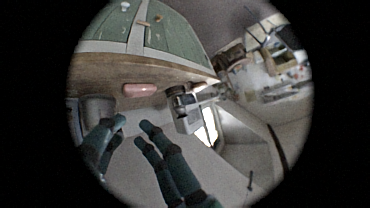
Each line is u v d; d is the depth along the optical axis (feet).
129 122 1.494
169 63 0.504
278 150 1.954
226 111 4.676
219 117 5.053
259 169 1.538
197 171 1.213
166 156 0.193
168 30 0.754
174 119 1.441
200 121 1.516
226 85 5.044
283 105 3.782
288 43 0.683
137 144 0.258
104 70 0.232
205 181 1.015
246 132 3.695
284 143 2.171
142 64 0.351
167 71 0.527
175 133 2.051
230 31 2.597
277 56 3.446
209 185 0.933
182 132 1.308
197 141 2.025
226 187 0.877
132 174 0.726
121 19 0.299
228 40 3.274
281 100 3.929
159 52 0.548
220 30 2.531
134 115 1.645
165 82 0.718
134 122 1.589
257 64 5.243
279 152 1.796
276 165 1.204
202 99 4.224
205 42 3.255
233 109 5.490
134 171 0.794
